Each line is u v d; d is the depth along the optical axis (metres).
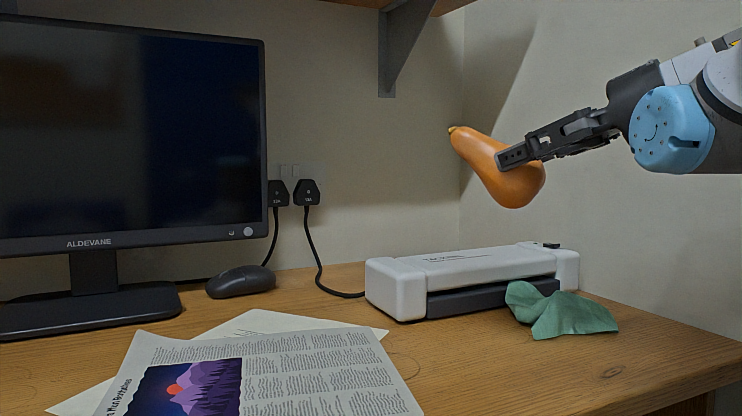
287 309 0.693
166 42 0.680
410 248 1.054
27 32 0.610
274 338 0.583
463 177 1.081
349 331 0.606
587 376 0.494
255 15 0.859
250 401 0.439
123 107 0.665
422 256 0.729
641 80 0.436
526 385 0.475
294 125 0.911
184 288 0.794
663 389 0.481
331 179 0.956
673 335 0.603
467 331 0.613
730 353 0.552
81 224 0.658
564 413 0.426
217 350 0.550
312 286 0.807
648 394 0.471
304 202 0.903
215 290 0.729
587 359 0.534
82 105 0.644
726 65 0.305
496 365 0.518
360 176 0.983
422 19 0.852
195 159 0.713
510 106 0.937
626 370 0.508
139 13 0.780
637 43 0.699
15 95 0.612
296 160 0.920
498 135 0.972
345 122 0.956
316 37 0.912
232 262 0.888
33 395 0.453
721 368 0.524
